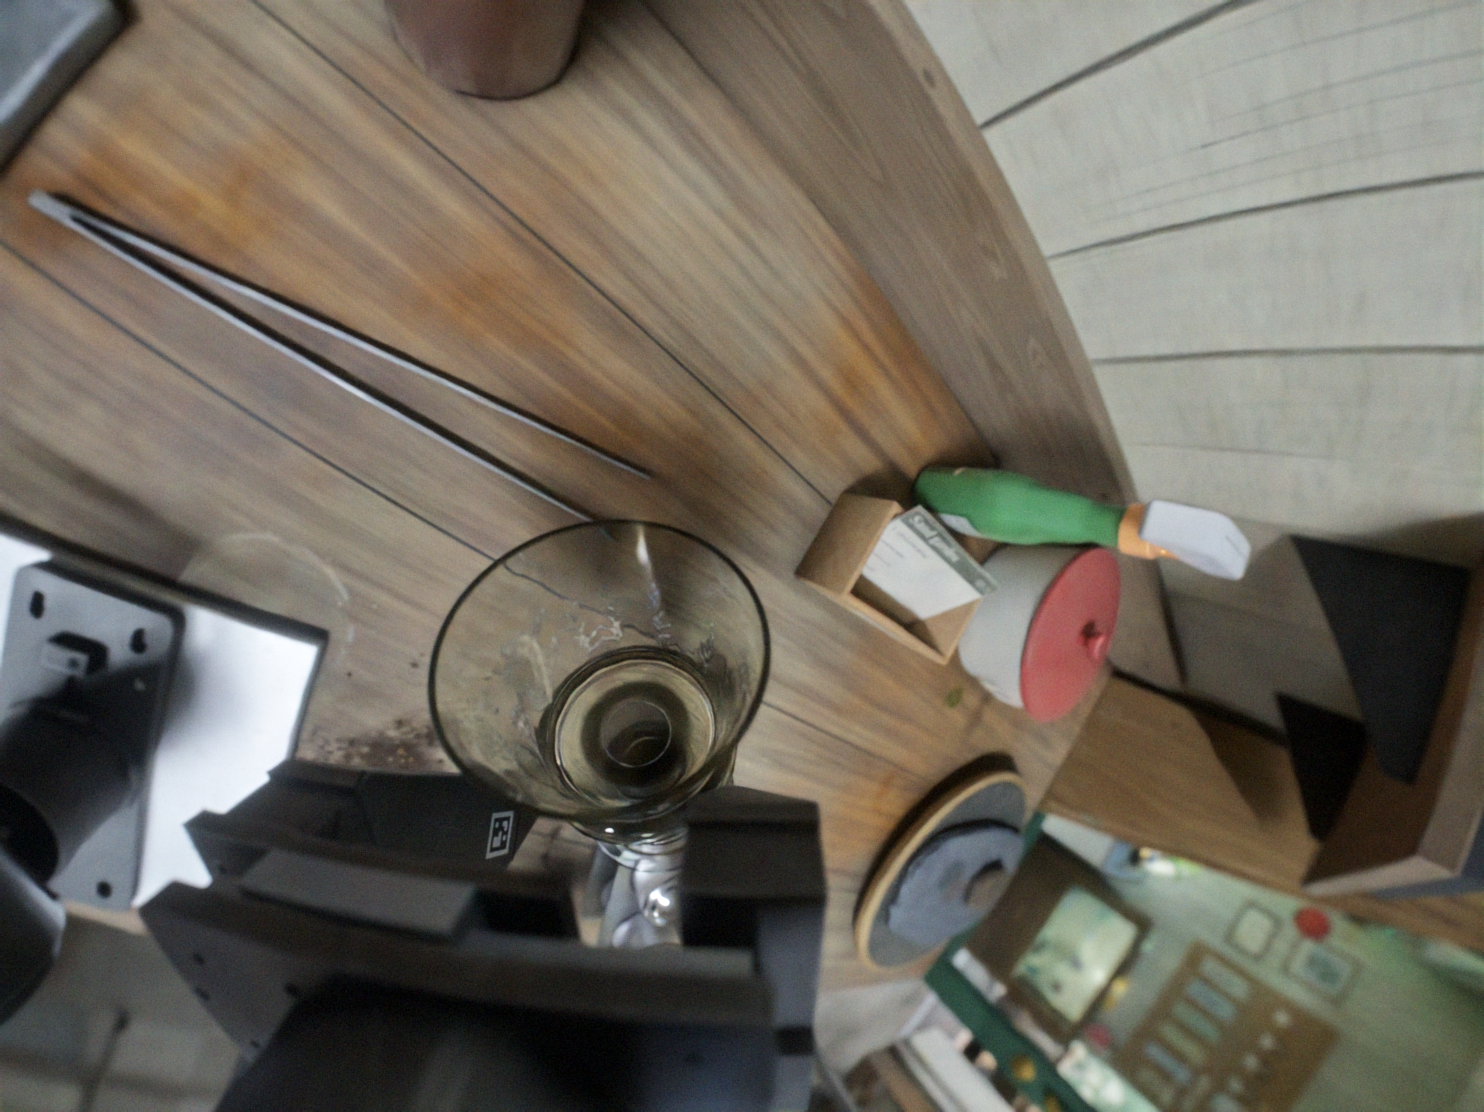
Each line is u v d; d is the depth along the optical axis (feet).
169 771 0.553
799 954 0.235
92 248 0.397
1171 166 0.563
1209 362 0.800
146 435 0.494
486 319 0.705
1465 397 0.491
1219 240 0.610
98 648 0.459
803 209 0.930
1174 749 2.160
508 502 0.793
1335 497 0.825
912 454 1.249
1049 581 1.277
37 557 0.415
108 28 0.307
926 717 1.568
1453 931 1.582
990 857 1.784
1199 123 0.490
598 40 0.657
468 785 0.384
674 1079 0.164
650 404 0.878
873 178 0.825
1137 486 1.264
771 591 1.120
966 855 1.655
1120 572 1.568
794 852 0.248
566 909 0.208
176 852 0.568
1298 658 1.385
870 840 1.590
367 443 0.660
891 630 1.086
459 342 0.694
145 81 0.368
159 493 0.518
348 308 0.601
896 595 1.236
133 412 0.478
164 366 0.488
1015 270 0.829
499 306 0.710
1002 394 1.176
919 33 0.581
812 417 1.065
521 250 0.703
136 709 0.498
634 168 0.752
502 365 0.736
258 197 0.496
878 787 1.530
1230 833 1.797
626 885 0.930
